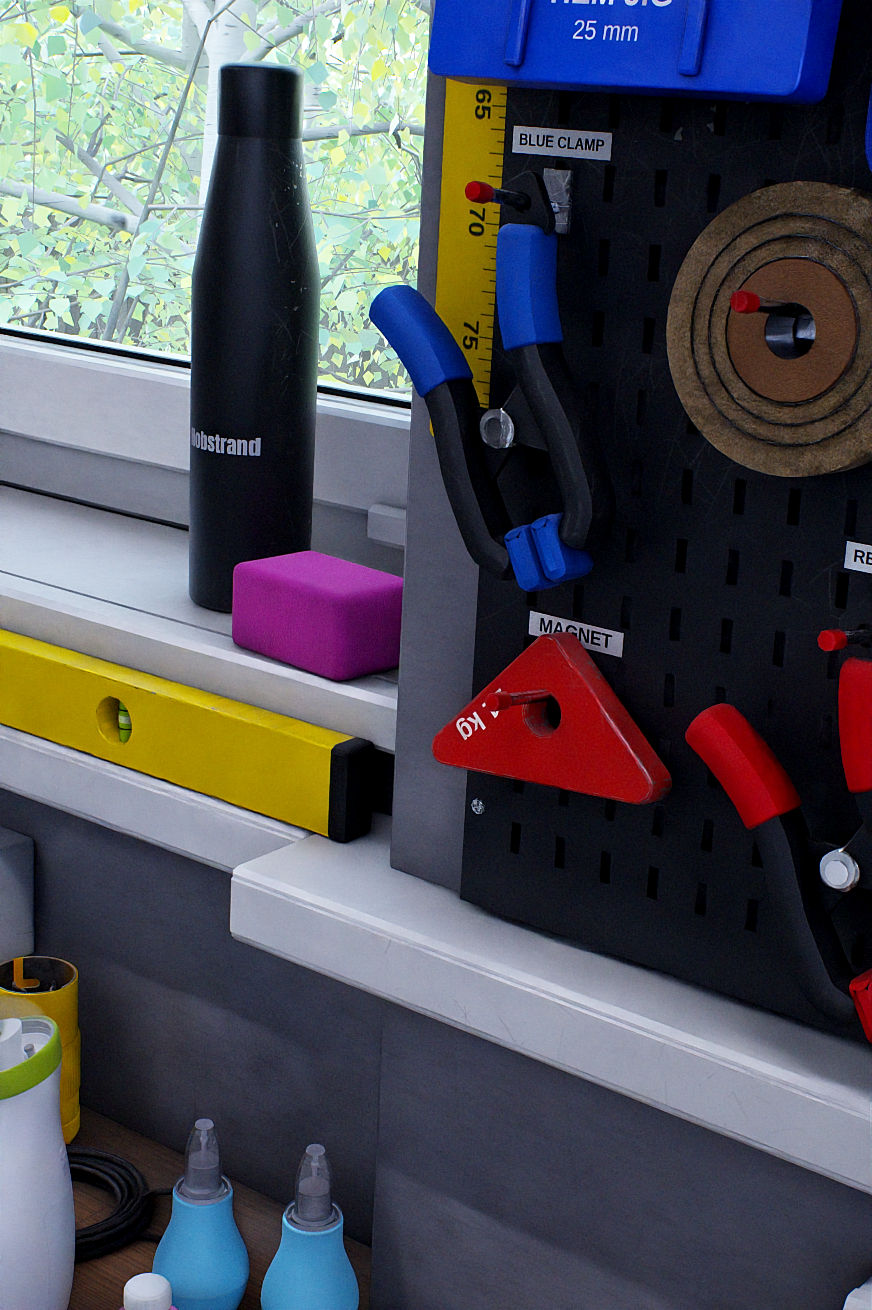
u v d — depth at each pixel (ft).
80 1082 4.275
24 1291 3.343
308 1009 3.808
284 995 3.841
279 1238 3.829
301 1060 3.848
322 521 4.245
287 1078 3.881
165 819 3.673
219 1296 3.500
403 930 3.112
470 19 2.662
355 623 3.457
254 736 3.501
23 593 3.939
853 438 2.518
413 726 3.247
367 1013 3.715
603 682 2.905
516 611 3.008
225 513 3.800
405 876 3.307
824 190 2.500
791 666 2.740
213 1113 4.034
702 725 2.689
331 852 3.390
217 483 3.791
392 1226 3.504
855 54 2.514
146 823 3.707
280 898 3.248
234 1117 3.997
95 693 3.733
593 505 2.730
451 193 2.959
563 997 2.935
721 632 2.859
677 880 2.926
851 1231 2.926
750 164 2.630
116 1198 3.921
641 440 2.815
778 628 2.741
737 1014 2.887
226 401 3.739
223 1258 3.503
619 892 2.995
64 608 3.867
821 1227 2.957
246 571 3.589
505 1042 3.020
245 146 3.643
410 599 3.198
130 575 4.102
